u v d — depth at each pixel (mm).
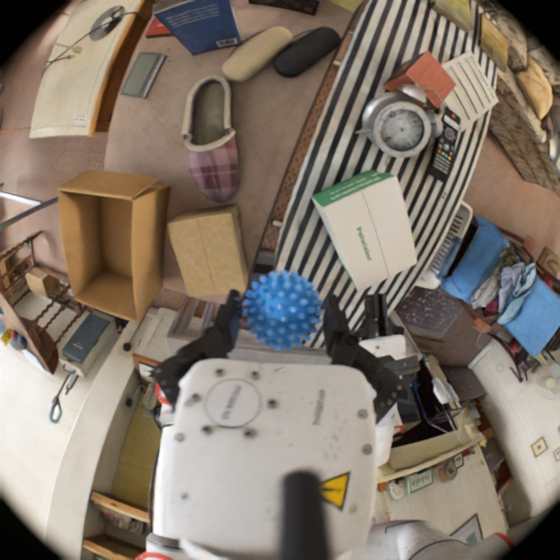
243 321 1562
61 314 1310
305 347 629
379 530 209
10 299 971
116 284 467
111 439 704
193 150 310
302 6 179
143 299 417
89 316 1191
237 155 370
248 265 518
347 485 58
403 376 260
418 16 140
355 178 341
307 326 158
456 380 1903
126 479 685
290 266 459
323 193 353
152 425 1068
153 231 390
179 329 586
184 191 414
